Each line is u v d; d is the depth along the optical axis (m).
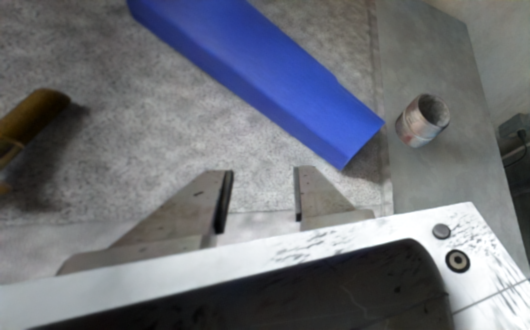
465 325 0.063
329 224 0.089
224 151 0.170
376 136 0.246
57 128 0.132
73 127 0.135
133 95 0.154
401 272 0.053
